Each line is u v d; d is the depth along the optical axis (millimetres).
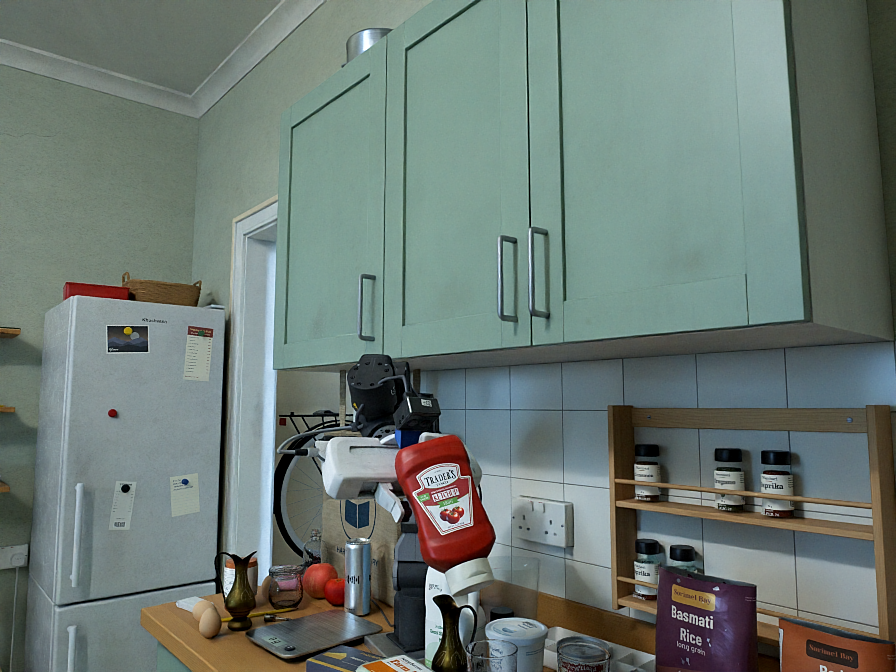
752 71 760
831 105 810
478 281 1111
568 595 1296
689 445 1123
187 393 2484
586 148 952
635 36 900
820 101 785
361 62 1444
